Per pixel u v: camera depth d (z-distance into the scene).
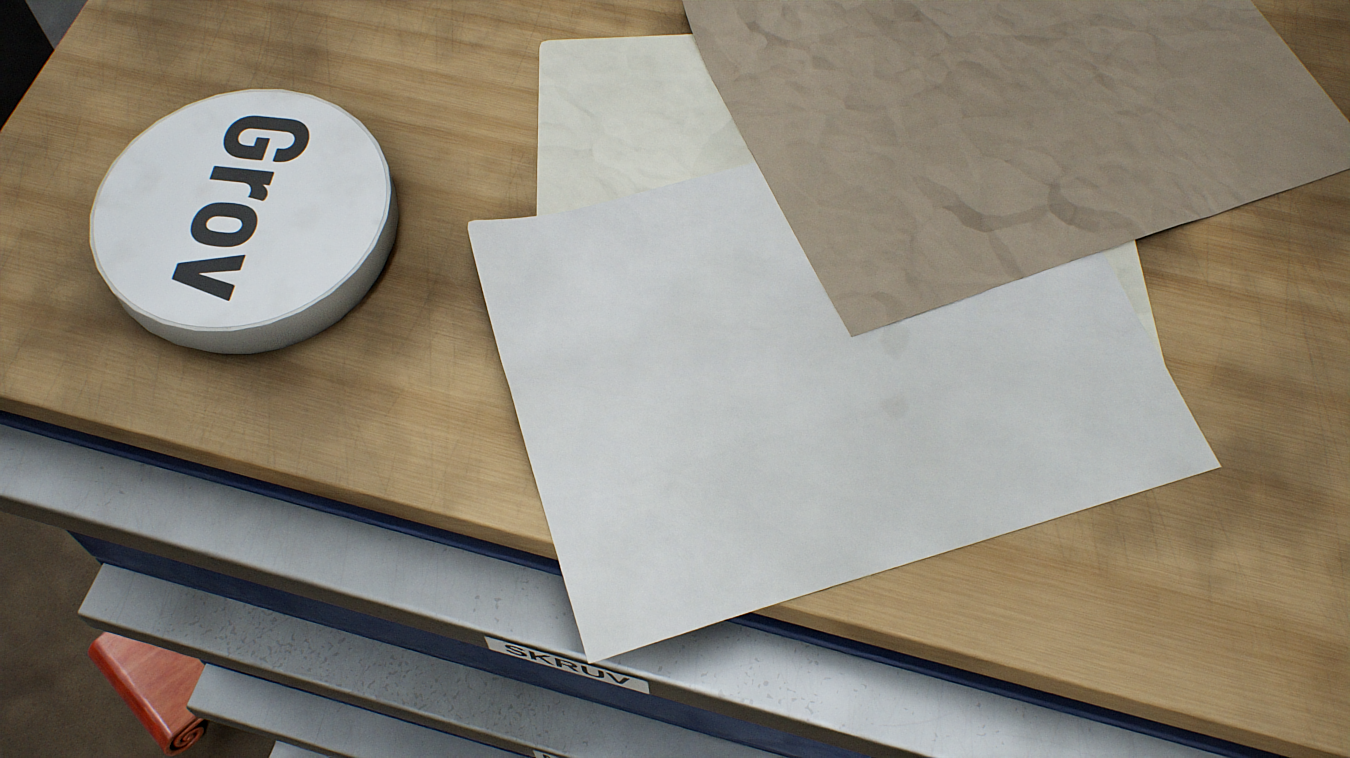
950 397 0.599
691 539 0.569
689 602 0.557
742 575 0.561
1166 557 0.562
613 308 0.624
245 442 0.596
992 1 0.711
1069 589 0.556
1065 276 0.626
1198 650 0.543
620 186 0.659
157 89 0.695
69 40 0.713
